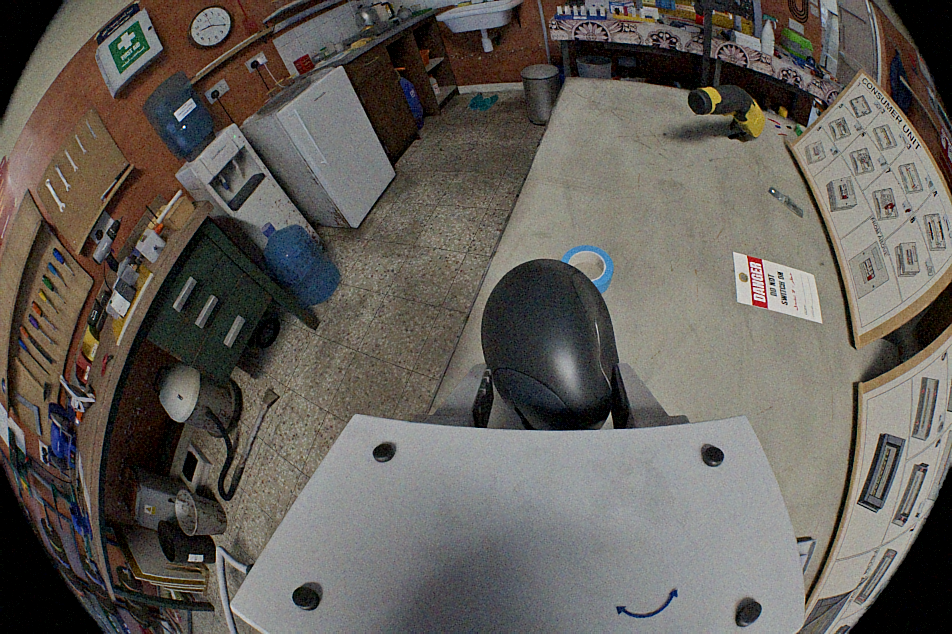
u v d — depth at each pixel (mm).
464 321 368
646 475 63
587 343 120
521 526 57
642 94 569
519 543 53
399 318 1413
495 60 2240
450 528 58
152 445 1021
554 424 119
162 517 788
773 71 893
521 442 81
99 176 633
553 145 513
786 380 228
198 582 691
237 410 1272
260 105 1435
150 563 478
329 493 67
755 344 262
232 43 1073
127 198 842
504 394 143
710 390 256
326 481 71
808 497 148
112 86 467
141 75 646
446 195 1803
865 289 194
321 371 1354
